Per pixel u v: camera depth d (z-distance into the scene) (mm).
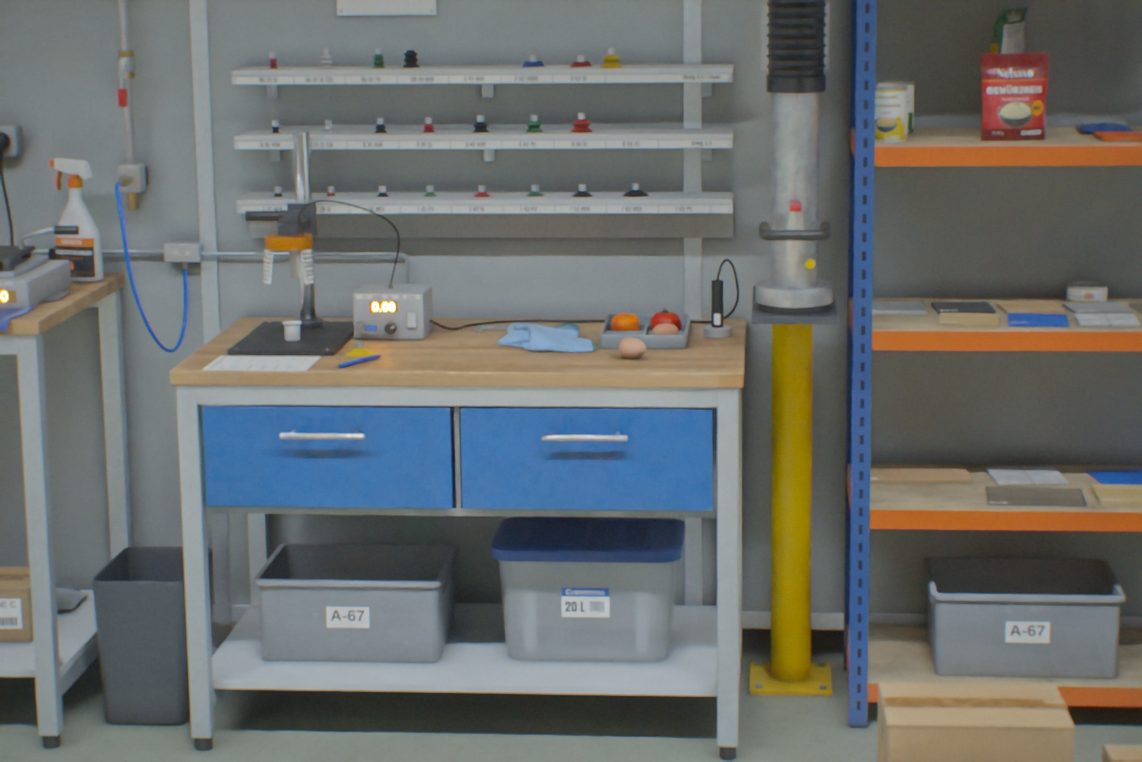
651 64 5150
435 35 5185
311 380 4683
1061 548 5292
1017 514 4844
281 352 4842
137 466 5431
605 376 4633
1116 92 5090
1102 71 5084
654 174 5205
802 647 5209
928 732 3813
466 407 4688
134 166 5206
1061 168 5131
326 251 5298
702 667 4920
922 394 5251
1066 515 4836
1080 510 4835
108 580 5085
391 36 5194
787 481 5133
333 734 4956
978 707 3889
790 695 5166
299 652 4987
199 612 4806
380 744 4892
